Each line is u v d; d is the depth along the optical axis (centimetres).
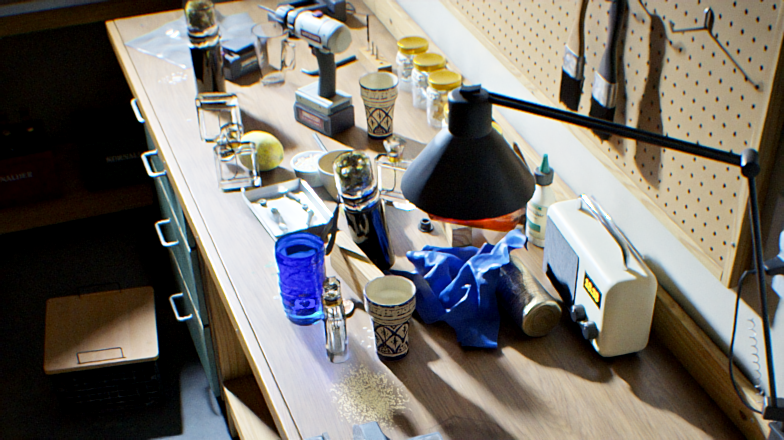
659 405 169.9
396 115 238.6
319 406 170.6
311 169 215.7
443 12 239.6
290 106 242.0
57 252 362.7
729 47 143.5
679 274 174.7
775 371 156.7
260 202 211.6
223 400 293.1
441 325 185.0
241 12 278.9
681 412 168.7
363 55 253.6
